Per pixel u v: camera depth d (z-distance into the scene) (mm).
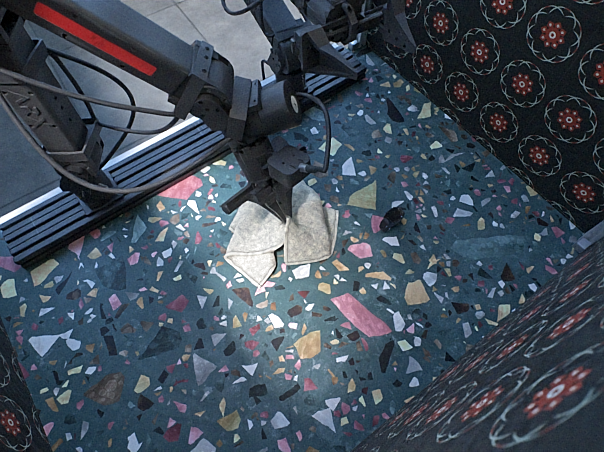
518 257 708
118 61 452
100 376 627
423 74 848
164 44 461
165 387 618
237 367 630
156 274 701
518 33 628
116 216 748
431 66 817
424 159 804
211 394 613
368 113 860
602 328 233
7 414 538
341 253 715
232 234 734
